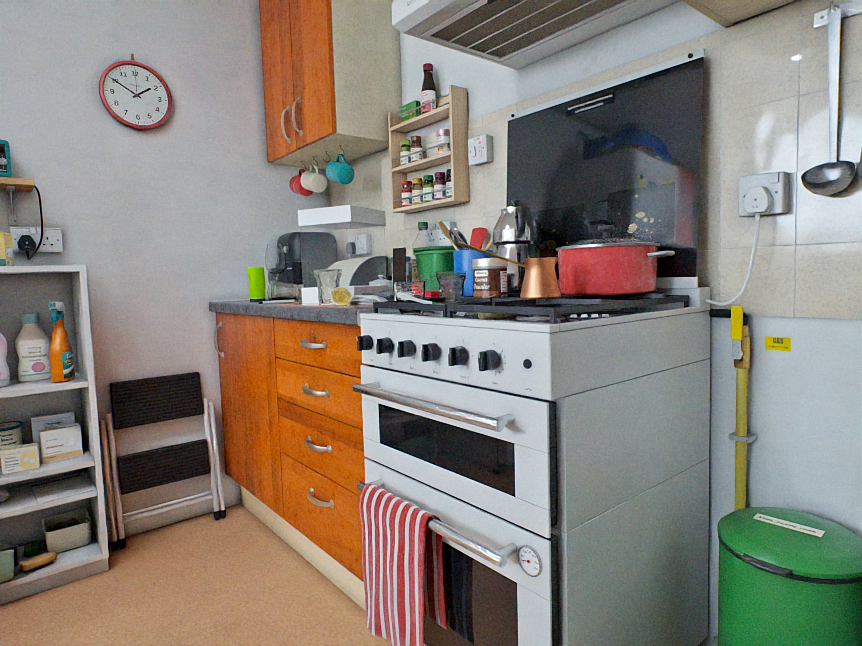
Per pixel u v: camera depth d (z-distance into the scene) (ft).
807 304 3.640
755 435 3.946
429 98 6.265
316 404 5.317
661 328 3.661
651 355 3.591
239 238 7.746
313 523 5.571
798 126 3.606
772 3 3.576
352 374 4.727
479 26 4.502
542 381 2.966
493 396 3.244
